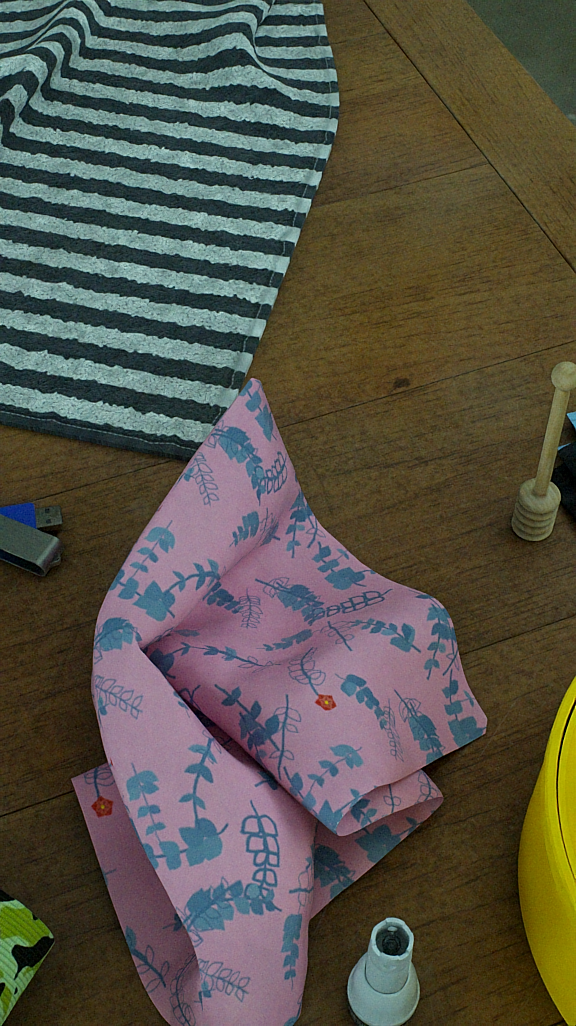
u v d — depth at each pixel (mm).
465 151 793
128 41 861
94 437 642
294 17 879
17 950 445
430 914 495
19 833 516
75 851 511
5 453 641
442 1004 474
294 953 461
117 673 473
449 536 608
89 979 480
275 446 566
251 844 465
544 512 587
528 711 550
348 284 718
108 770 515
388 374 674
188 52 848
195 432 644
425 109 820
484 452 641
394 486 627
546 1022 470
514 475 632
